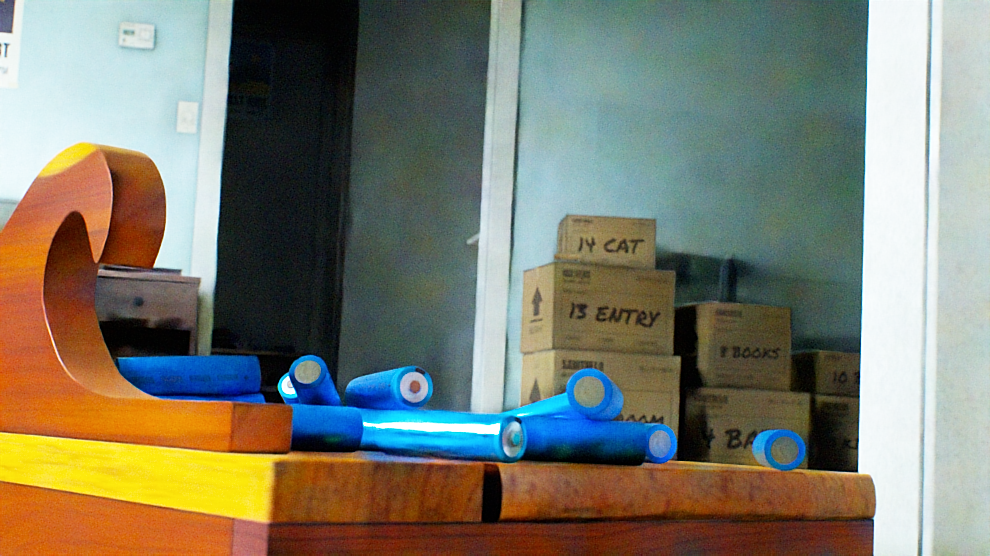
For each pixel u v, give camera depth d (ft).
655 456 1.688
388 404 1.592
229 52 17.292
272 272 26.132
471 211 22.577
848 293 18.916
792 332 18.687
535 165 18.097
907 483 4.792
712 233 18.557
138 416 1.368
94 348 1.565
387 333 22.104
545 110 18.191
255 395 1.633
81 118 16.885
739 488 1.532
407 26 22.609
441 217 22.459
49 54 16.867
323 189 25.983
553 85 18.245
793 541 1.600
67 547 1.458
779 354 17.107
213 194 17.096
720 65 18.791
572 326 16.469
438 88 22.633
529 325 17.191
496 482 1.325
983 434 4.733
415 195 22.396
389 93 22.447
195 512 1.264
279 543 1.175
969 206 4.796
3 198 15.590
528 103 18.148
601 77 18.401
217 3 17.309
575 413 1.929
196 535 1.259
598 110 18.352
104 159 1.488
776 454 1.636
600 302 16.598
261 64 26.423
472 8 22.877
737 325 16.962
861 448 5.155
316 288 25.817
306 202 26.387
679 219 18.471
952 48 4.834
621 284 16.696
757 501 1.547
